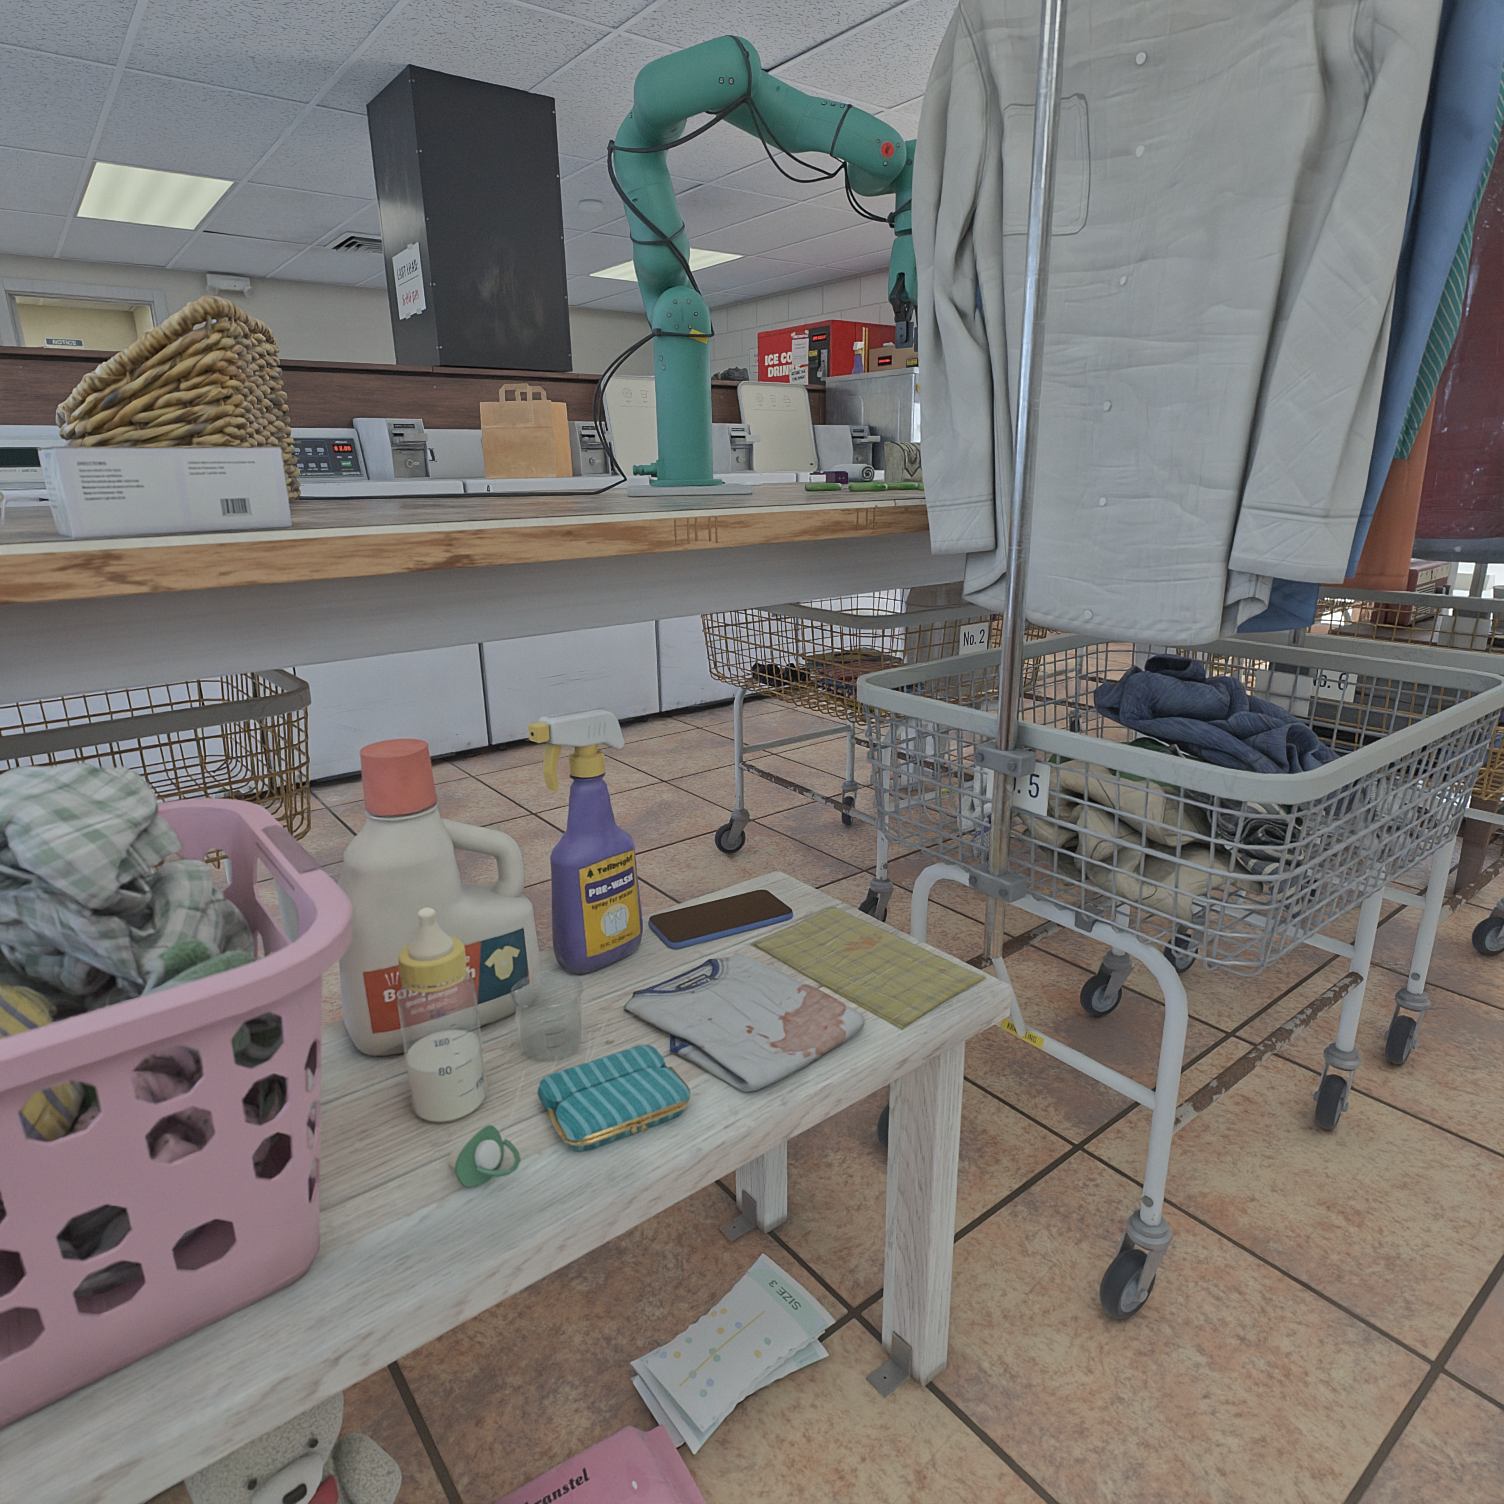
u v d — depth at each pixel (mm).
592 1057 819
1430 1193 1269
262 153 4097
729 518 1121
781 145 1466
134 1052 477
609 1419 986
